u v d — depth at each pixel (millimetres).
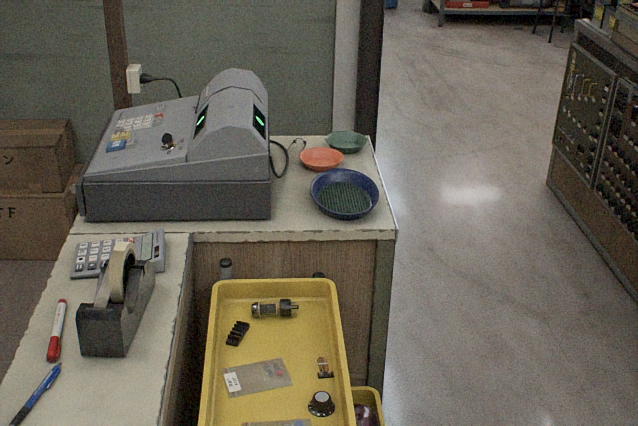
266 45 2663
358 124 2797
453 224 2986
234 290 1368
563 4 5679
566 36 5540
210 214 1394
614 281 2656
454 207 3114
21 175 2532
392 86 4439
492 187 3289
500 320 2433
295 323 1322
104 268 1129
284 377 1197
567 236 2928
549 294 2572
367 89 2734
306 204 1476
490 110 4131
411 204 3127
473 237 2900
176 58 2660
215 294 1325
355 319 1507
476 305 2503
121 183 1351
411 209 3088
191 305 1367
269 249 1413
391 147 3644
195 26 2612
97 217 1379
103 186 1350
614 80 2639
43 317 1133
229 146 1341
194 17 2597
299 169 1617
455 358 2259
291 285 1373
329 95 2770
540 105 4224
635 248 2534
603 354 2295
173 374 1099
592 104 2823
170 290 1205
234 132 1329
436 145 3681
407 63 4845
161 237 1294
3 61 2619
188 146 1368
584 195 2938
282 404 1143
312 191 1477
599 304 2529
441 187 3275
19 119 2694
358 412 1372
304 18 2627
